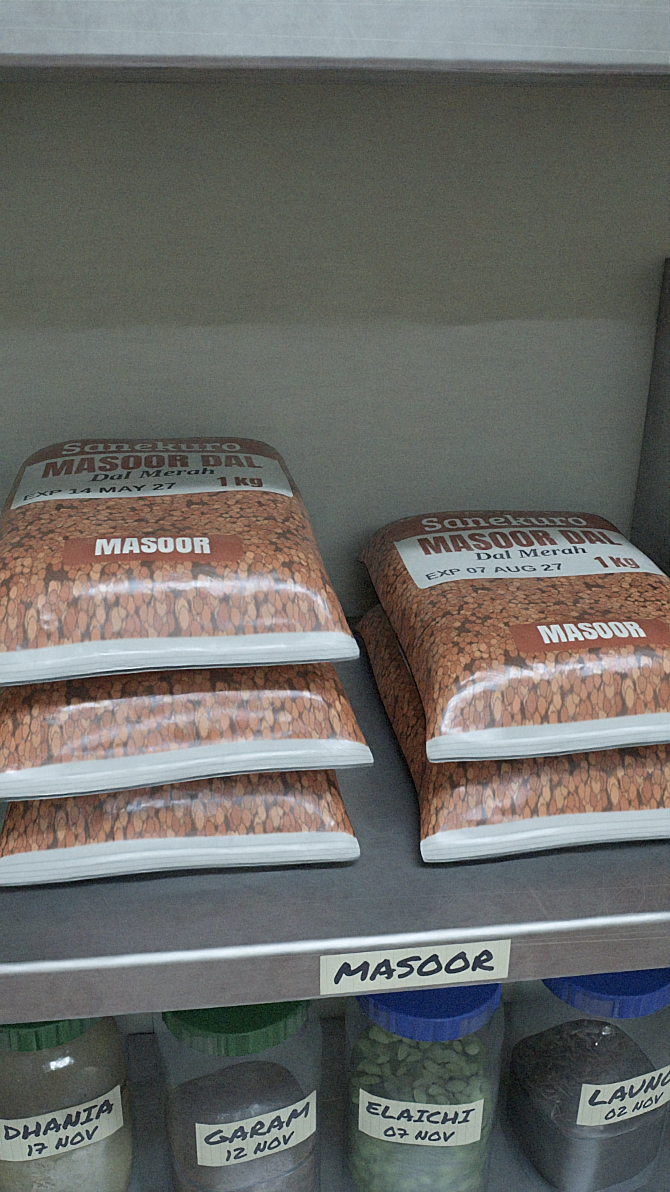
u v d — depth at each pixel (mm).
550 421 677
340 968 439
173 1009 438
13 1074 669
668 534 656
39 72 346
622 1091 660
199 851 466
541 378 665
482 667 464
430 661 480
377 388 655
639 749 491
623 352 665
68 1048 685
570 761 484
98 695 438
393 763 553
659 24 312
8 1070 671
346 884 467
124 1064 681
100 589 423
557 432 681
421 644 498
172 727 441
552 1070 720
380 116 594
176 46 299
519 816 479
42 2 291
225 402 647
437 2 303
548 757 483
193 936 437
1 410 633
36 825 460
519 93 598
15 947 430
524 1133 713
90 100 573
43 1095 652
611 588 523
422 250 626
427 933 441
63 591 422
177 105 579
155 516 471
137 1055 811
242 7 297
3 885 452
